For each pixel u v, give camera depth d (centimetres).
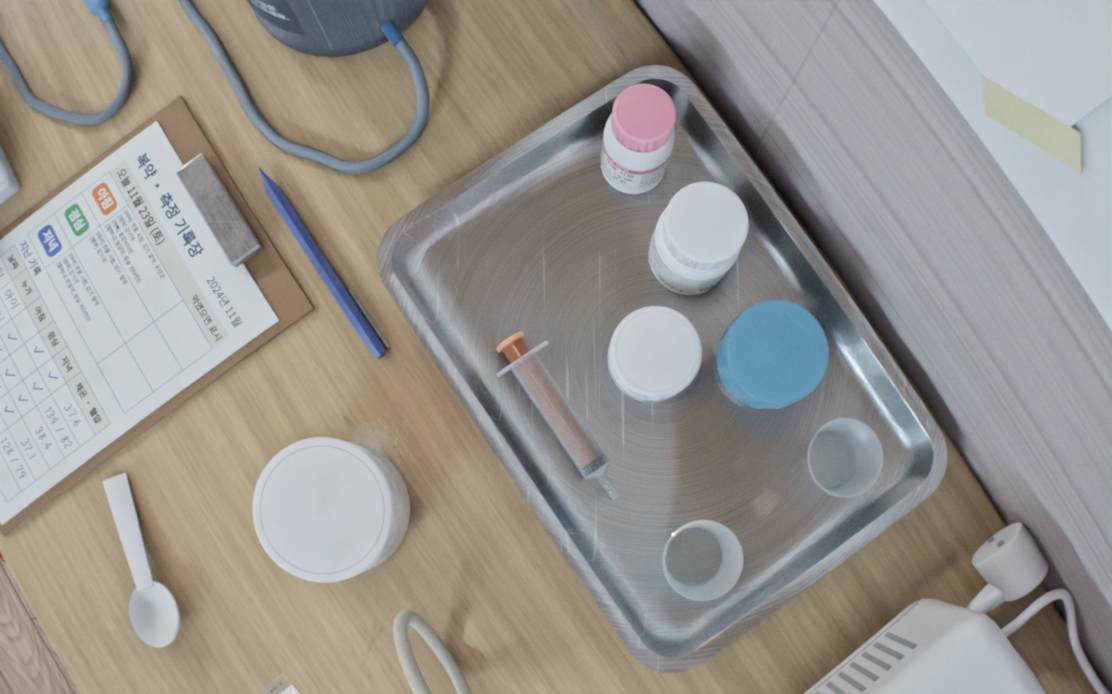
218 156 56.7
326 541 47.2
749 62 49.6
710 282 51.6
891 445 53.7
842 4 37.9
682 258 48.5
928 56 32.2
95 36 58.1
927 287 46.5
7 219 56.3
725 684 52.1
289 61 57.6
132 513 53.1
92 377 54.4
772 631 52.5
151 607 52.5
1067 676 51.8
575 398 54.3
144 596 52.4
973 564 51.4
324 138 56.8
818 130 47.3
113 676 52.3
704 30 52.2
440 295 55.1
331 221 56.1
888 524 50.8
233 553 53.3
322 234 55.9
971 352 46.0
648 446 53.8
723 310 54.9
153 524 53.6
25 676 123.4
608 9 57.8
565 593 52.9
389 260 53.1
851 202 48.8
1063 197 29.8
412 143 56.2
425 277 55.3
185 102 57.3
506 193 55.8
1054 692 51.6
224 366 54.6
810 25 41.4
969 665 42.3
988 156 35.0
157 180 56.1
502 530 53.5
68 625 52.7
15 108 57.4
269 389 54.7
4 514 53.3
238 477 54.0
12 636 124.2
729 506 53.3
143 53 57.8
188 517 53.6
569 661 52.4
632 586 52.7
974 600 51.1
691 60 56.6
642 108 47.8
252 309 54.9
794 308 48.4
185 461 54.1
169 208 55.9
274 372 54.8
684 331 50.9
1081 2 23.4
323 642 52.6
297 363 54.9
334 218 56.1
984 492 53.6
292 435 54.3
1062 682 51.7
